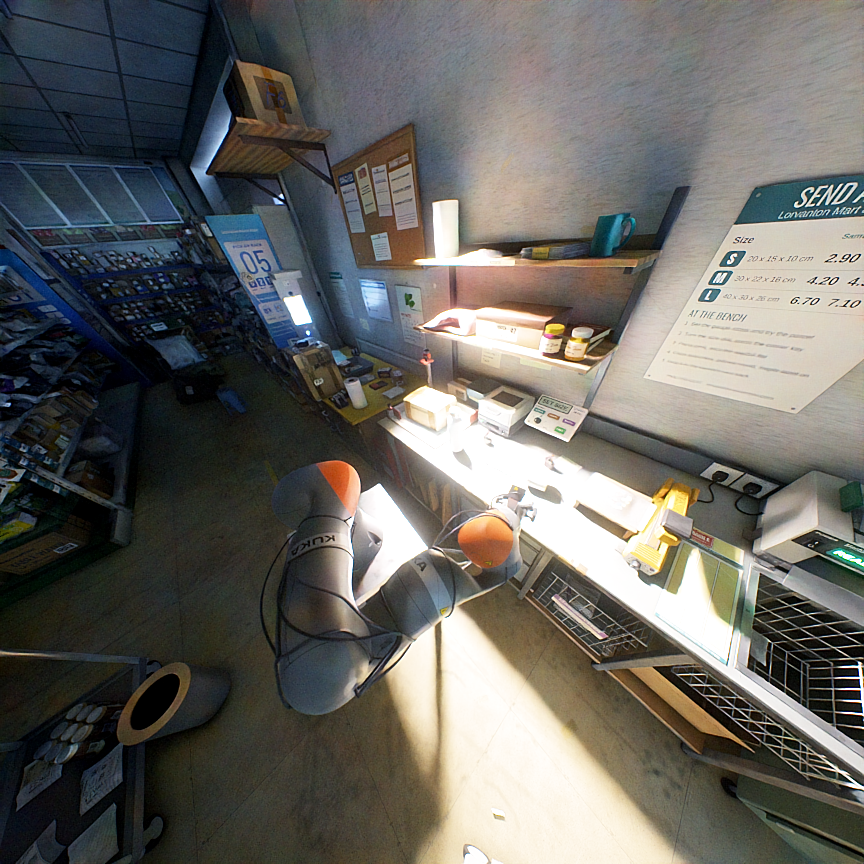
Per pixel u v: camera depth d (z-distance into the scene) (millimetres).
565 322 1006
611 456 1144
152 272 4438
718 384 847
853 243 562
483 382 1559
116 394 3804
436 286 1527
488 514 589
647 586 736
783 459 833
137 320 4312
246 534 1921
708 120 611
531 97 807
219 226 1903
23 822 903
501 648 1283
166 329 3946
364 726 1113
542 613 1309
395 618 436
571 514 935
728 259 696
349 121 1347
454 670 1232
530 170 907
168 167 4015
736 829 863
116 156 3703
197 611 1529
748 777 854
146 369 4281
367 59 1109
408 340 2054
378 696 1183
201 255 2761
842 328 627
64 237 3734
